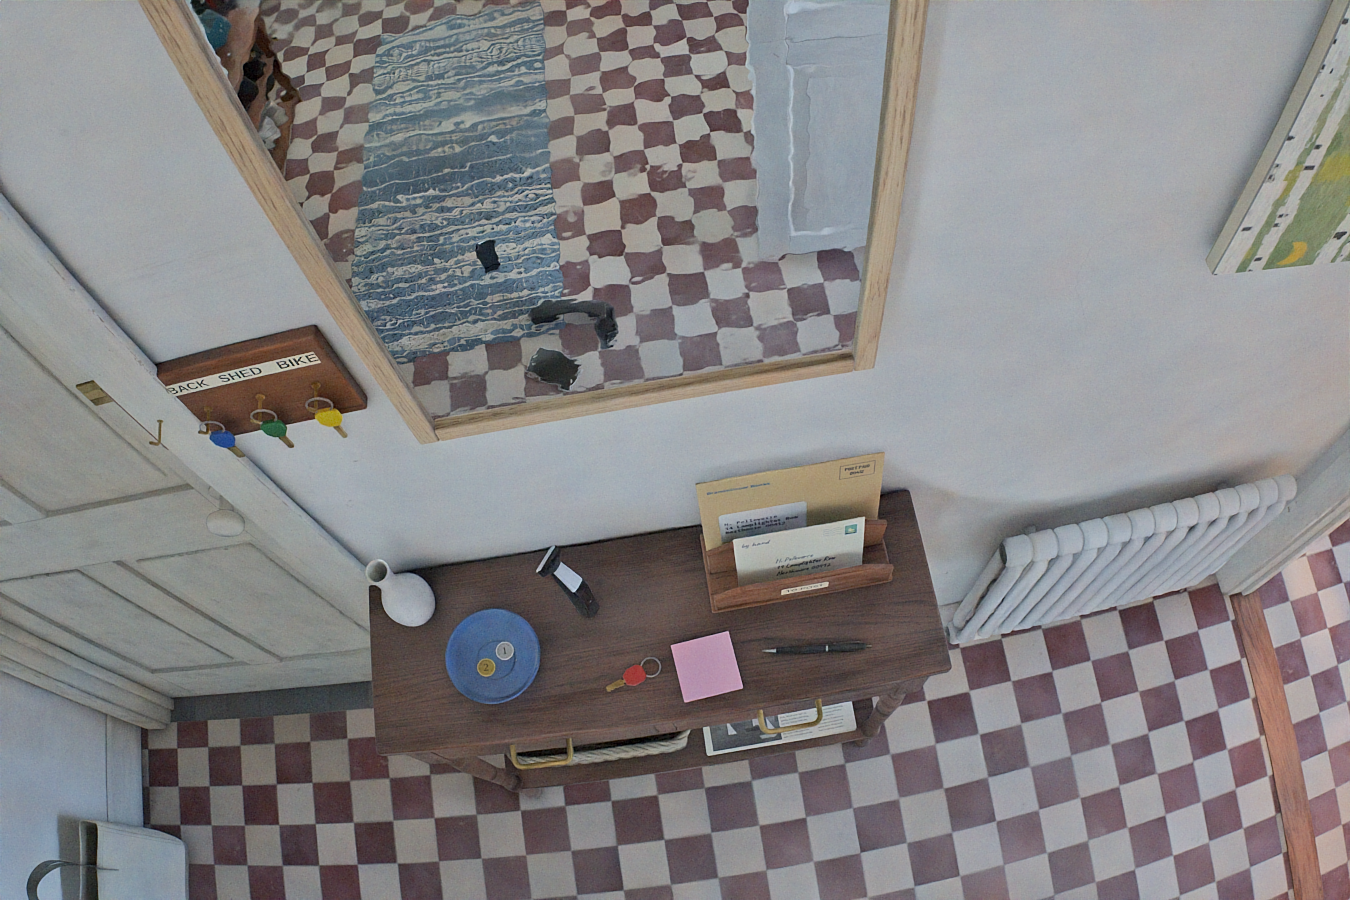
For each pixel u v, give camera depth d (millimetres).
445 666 1206
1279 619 1887
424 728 1170
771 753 1721
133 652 1707
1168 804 1741
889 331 901
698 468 1117
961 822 1792
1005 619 1802
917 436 1125
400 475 1025
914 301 859
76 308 640
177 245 632
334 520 1105
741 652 1183
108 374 728
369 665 1919
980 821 1787
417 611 1186
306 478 998
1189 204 759
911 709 1914
